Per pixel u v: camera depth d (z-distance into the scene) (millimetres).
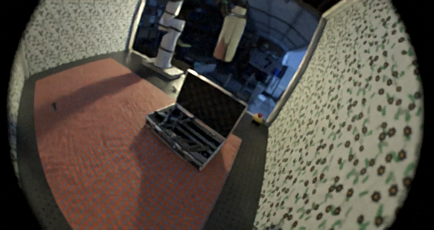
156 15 3493
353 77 219
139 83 770
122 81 707
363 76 172
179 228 262
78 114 359
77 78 500
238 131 784
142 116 565
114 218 191
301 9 1090
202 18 5663
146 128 523
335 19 365
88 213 149
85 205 160
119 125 459
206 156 514
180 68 2272
